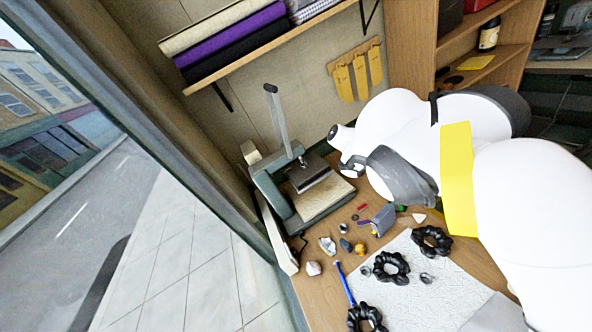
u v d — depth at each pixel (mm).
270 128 1102
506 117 236
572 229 161
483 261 593
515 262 197
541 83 1741
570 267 167
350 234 832
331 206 936
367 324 594
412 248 697
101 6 644
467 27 950
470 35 1328
